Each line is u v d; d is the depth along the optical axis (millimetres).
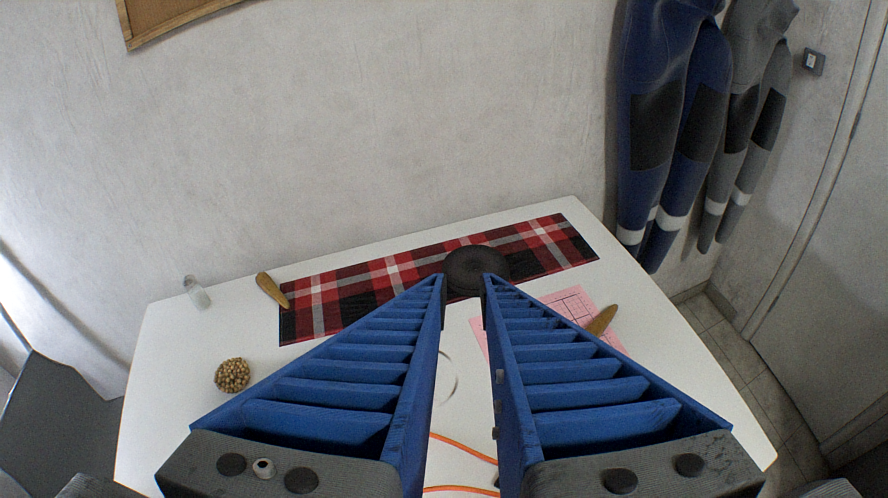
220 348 645
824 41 578
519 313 109
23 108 368
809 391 899
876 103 486
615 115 806
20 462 375
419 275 751
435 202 827
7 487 493
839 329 764
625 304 647
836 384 763
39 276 577
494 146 780
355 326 97
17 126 378
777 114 783
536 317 109
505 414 68
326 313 697
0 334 596
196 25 458
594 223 827
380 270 773
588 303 656
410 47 606
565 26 642
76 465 546
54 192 498
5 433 372
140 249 666
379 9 548
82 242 592
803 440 854
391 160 737
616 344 583
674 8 555
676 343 566
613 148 866
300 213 749
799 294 963
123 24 382
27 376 501
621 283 686
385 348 83
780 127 895
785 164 922
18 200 456
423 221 850
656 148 761
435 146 744
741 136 821
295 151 666
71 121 442
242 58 527
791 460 819
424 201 818
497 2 586
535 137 792
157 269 710
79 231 575
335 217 780
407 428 53
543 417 54
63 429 561
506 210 889
